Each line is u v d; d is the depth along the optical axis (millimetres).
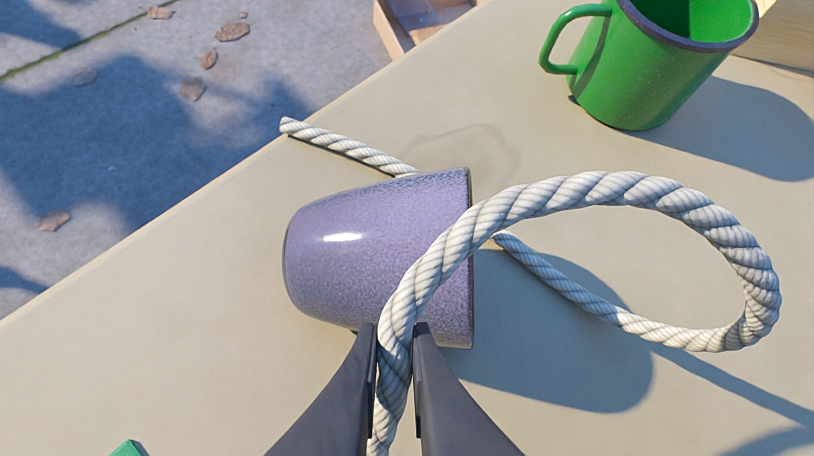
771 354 270
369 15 1377
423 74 334
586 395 248
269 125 1171
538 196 129
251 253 263
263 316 248
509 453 86
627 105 308
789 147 341
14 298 929
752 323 173
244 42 1280
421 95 326
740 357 267
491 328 259
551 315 266
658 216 303
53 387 223
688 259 291
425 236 185
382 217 194
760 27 354
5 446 211
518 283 272
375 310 196
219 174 1097
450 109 323
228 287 253
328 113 310
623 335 265
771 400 258
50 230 993
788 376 265
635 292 278
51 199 1026
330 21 1350
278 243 267
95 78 1176
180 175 1085
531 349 256
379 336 133
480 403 241
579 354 258
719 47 261
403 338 132
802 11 339
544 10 378
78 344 233
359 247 193
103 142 1101
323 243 199
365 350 124
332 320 212
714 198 314
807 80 375
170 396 227
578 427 241
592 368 255
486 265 275
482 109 326
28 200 1020
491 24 364
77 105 1137
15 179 1037
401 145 306
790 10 339
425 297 130
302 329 247
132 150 1100
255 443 222
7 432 214
